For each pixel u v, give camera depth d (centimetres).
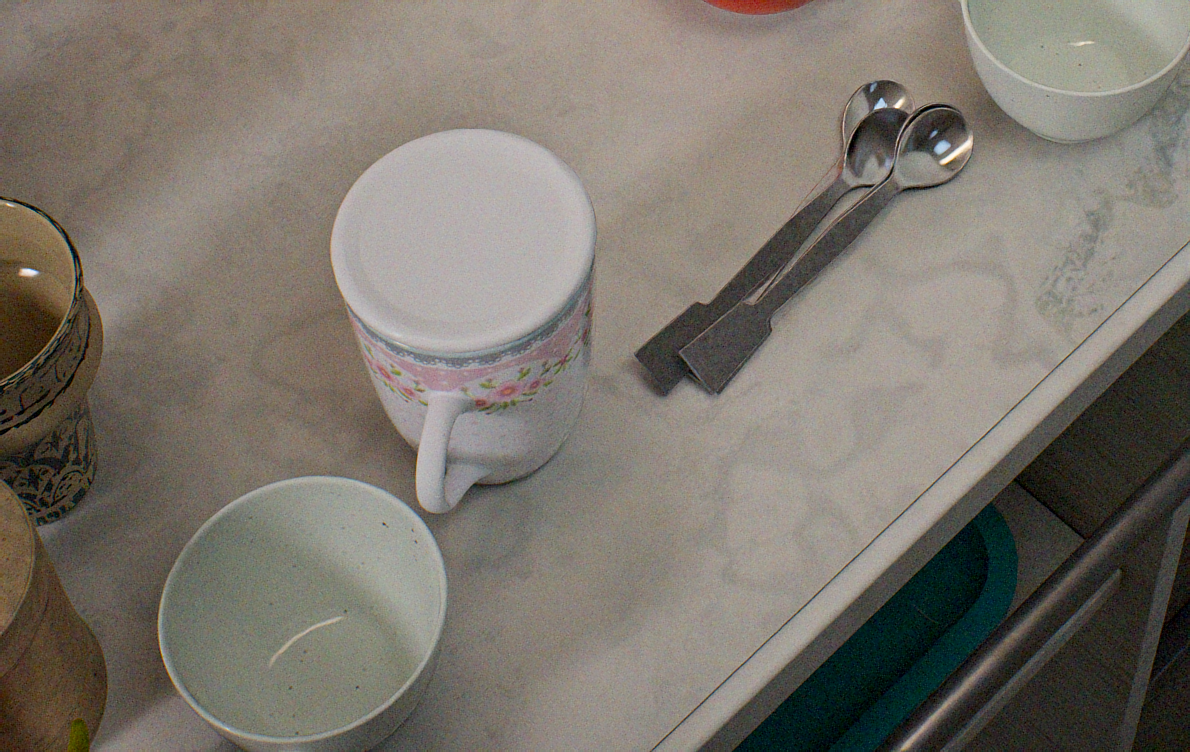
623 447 91.0
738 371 92.9
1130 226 97.4
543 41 102.7
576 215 83.5
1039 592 94.0
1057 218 97.6
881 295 95.3
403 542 83.6
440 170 84.7
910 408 92.2
